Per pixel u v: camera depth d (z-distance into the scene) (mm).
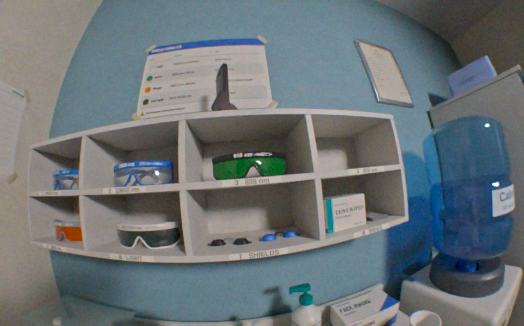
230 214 428
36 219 225
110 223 315
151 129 301
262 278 421
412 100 588
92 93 428
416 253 489
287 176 292
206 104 468
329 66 543
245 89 488
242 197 438
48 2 205
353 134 469
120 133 288
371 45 588
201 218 357
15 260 185
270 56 519
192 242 267
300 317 300
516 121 199
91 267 355
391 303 310
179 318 372
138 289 370
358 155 485
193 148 341
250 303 406
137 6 500
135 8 497
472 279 199
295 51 535
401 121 556
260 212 438
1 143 186
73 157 368
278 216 441
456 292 223
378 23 655
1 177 187
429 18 701
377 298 352
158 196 411
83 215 236
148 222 398
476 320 128
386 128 361
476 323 125
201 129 342
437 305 248
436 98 630
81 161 249
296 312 316
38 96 310
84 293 332
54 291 289
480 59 295
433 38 775
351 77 550
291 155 421
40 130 340
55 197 301
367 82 558
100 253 230
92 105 424
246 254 266
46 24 244
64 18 313
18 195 245
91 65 440
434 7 591
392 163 353
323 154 480
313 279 435
